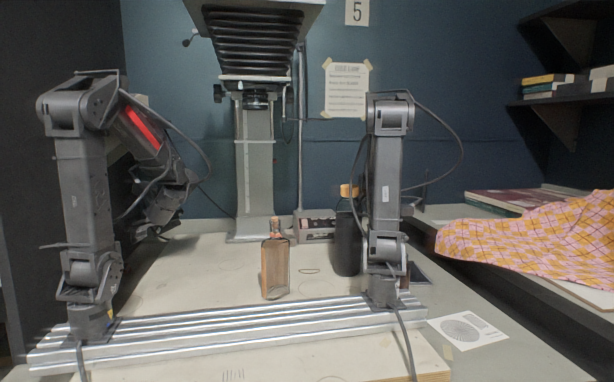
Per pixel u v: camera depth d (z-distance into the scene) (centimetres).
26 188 56.0
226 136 113.4
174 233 114.8
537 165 138.2
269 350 54.0
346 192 77.3
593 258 74.0
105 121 48.1
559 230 85.4
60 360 48.8
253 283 77.4
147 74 105.3
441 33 119.8
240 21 56.9
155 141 63.8
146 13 101.9
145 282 77.7
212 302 68.9
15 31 54.4
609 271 68.5
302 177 121.0
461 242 87.5
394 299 59.3
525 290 67.8
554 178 136.0
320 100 116.7
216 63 108.3
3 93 51.3
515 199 116.1
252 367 50.1
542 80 116.6
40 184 59.8
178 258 92.1
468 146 130.7
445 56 121.8
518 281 69.5
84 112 44.7
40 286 59.0
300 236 103.0
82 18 76.7
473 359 56.7
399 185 58.5
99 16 85.6
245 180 104.0
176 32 104.4
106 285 49.8
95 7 83.5
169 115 108.8
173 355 51.5
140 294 72.0
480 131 130.4
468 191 130.9
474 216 114.7
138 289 74.3
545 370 54.2
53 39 65.0
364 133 122.0
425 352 53.7
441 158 129.6
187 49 105.9
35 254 57.9
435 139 126.8
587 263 72.5
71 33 71.7
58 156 46.8
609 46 114.1
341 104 118.2
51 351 47.9
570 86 104.8
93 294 48.8
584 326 57.9
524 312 70.7
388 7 114.7
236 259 91.6
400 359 52.0
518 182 138.2
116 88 49.1
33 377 52.1
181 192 74.5
